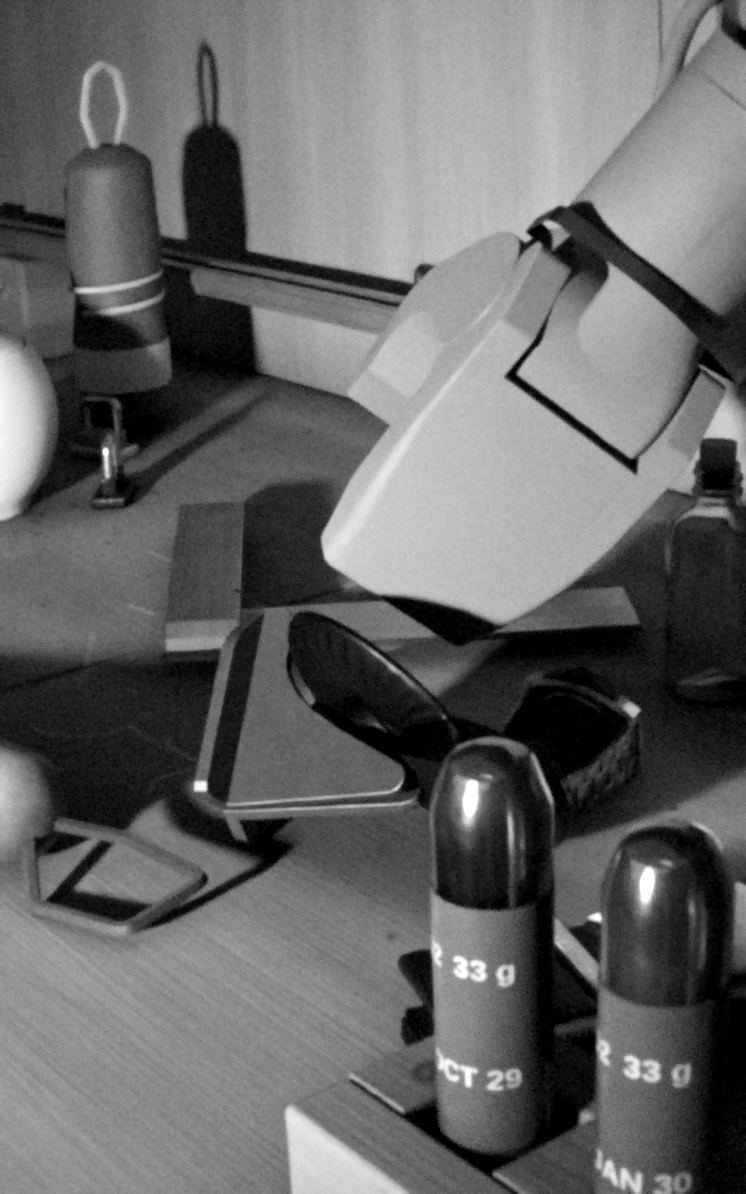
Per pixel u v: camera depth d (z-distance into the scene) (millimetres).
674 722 728
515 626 799
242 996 556
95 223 1101
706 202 579
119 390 1132
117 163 1094
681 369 605
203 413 1201
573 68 983
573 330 594
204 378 1290
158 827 662
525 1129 400
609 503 617
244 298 1142
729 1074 505
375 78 1116
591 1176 389
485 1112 397
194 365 1328
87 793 690
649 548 921
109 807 678
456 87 1061
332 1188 410
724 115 573
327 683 620
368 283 1170
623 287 589
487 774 375
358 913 600
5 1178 473
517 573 626
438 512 612
